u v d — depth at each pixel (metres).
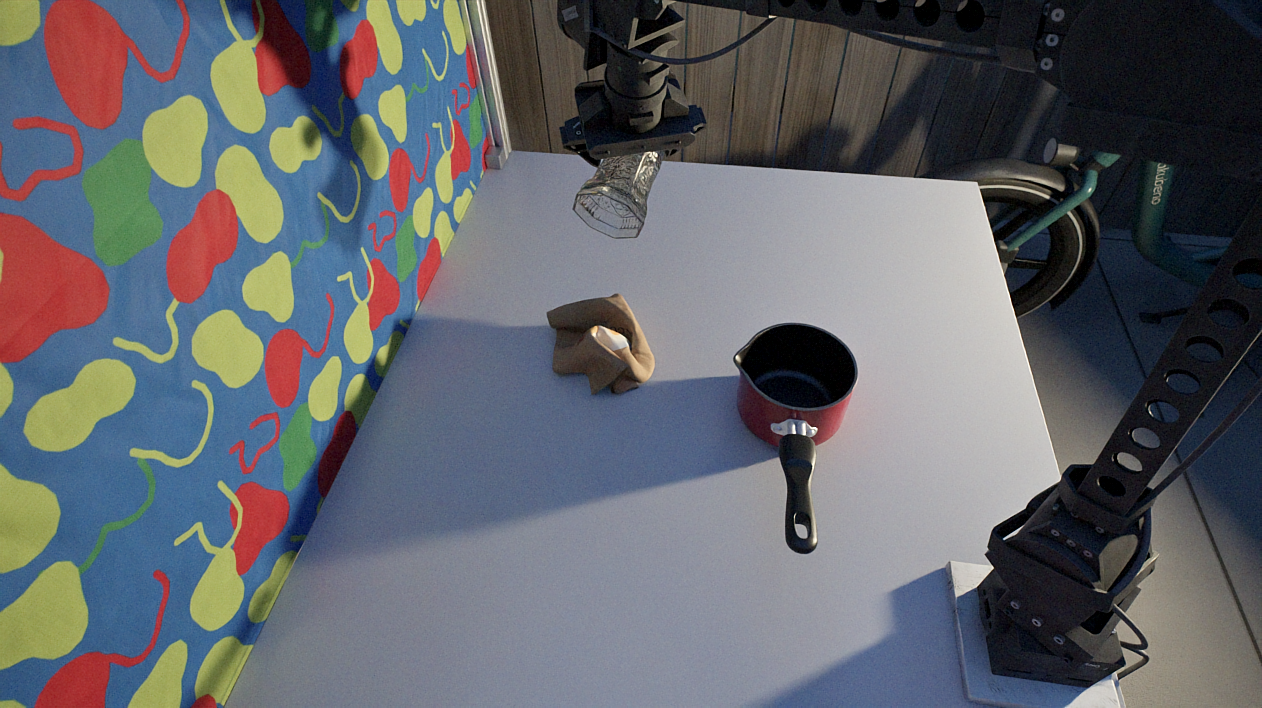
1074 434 1.748
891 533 0.743
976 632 0.662
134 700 0.539
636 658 0.665
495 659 0.667
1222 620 1.444
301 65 0.667
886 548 0.732
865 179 1.152
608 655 0.667
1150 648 1.411
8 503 0.426
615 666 0.661
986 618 0.631
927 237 1.054
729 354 0.911
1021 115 1.966
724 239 1.061
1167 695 1.353
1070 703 0.620
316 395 0.747
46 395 0.443
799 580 0.711
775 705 0.636
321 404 0.759
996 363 0.891
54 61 0.427
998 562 0.576
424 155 0.951
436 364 0.910
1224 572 1.510
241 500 0.642
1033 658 0.595
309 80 0.681
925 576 0.711
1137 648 0.584
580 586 0.712
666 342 0.927
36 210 0.425
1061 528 0.520
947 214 1.088
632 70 0.646
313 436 0.749
